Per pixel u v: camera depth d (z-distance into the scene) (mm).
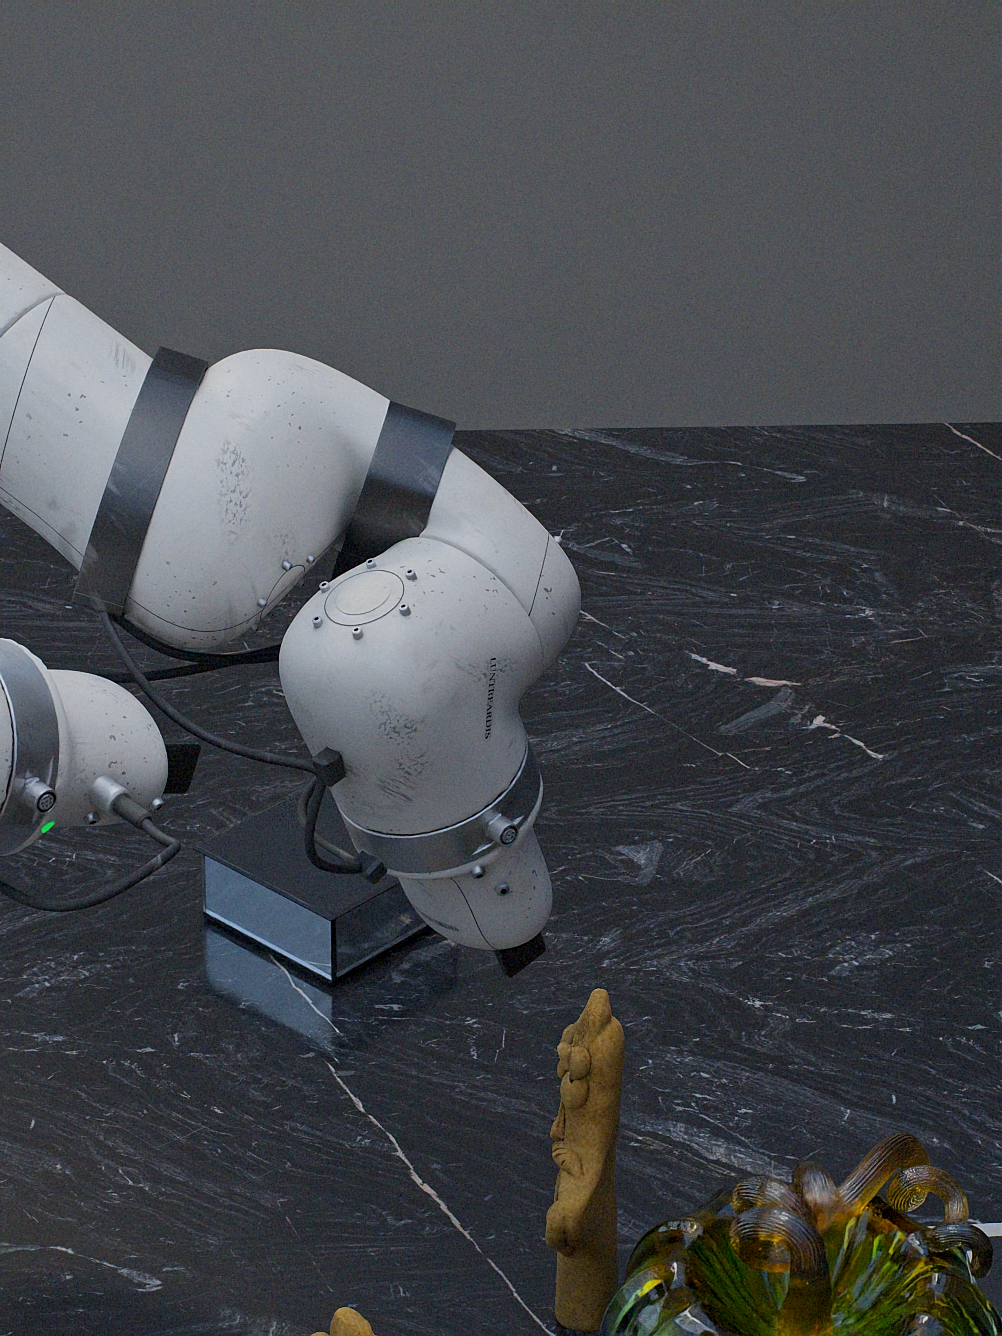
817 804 1820
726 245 2695
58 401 1217
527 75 2617
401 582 1208
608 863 1762
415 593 1203
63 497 1220
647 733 1887
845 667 1961
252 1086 1579
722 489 2177
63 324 1233
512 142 2643
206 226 2662
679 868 1759
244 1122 1554
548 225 2678
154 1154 1531
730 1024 1631
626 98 2631
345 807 1242
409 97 2620
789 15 2606
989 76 2639
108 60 2592
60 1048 1605
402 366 2729
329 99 2617
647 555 2089
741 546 2102
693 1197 1508
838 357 2748
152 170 2637
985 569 2078
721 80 2628
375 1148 1537
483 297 2704
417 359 2727
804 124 2649
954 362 2756
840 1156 1537
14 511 1246
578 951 1687
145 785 1173
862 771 1852
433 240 2678
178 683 1932
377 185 2653
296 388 1238
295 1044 1610
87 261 2670
